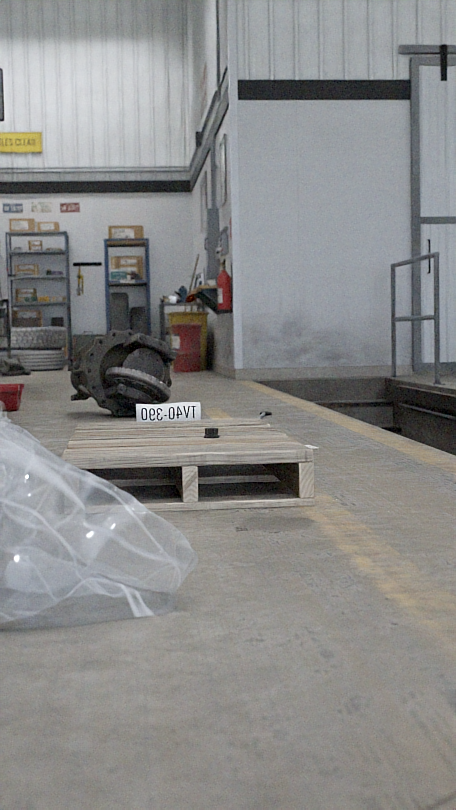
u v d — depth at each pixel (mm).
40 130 16240
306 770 1076
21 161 16246
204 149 13342
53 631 1603
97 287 16464
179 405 3688
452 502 2719
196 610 1708
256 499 2707
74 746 1152
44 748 1148
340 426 4949
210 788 1038
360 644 1505
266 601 1756
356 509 2642
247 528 2415
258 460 2688
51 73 16200
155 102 16360
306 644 1510
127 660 1452
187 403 3692
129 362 5670
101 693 1320
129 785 1049
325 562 2043
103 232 16419
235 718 1226
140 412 3676
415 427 8918
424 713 1229
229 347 10928
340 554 2114
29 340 13728
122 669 1414
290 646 1502
